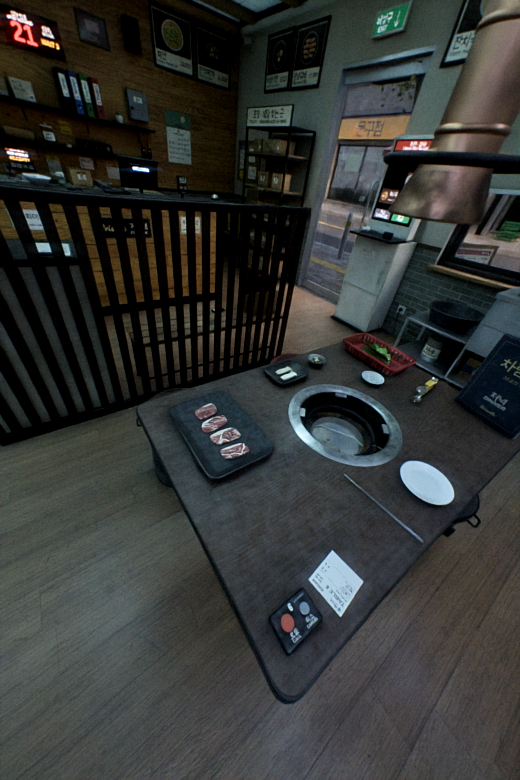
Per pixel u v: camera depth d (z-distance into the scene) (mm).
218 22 3774
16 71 3120
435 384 1225
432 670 1056
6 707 899
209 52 3854
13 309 1293
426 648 1099
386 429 975
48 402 1586
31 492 1397
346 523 689
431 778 884
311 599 559
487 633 1163
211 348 2631
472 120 487
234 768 851
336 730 924
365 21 2741
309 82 3302
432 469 833
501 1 435
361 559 628
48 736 865
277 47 3526
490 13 449
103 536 1272
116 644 1012
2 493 1382
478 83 470
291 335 3010
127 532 1295
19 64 3108
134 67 3557
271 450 816
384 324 3360
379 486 783
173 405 918
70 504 1369
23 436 1614
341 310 3377
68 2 3094
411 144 2440
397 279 2954
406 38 2529
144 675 964
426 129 2553
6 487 1406
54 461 1541
